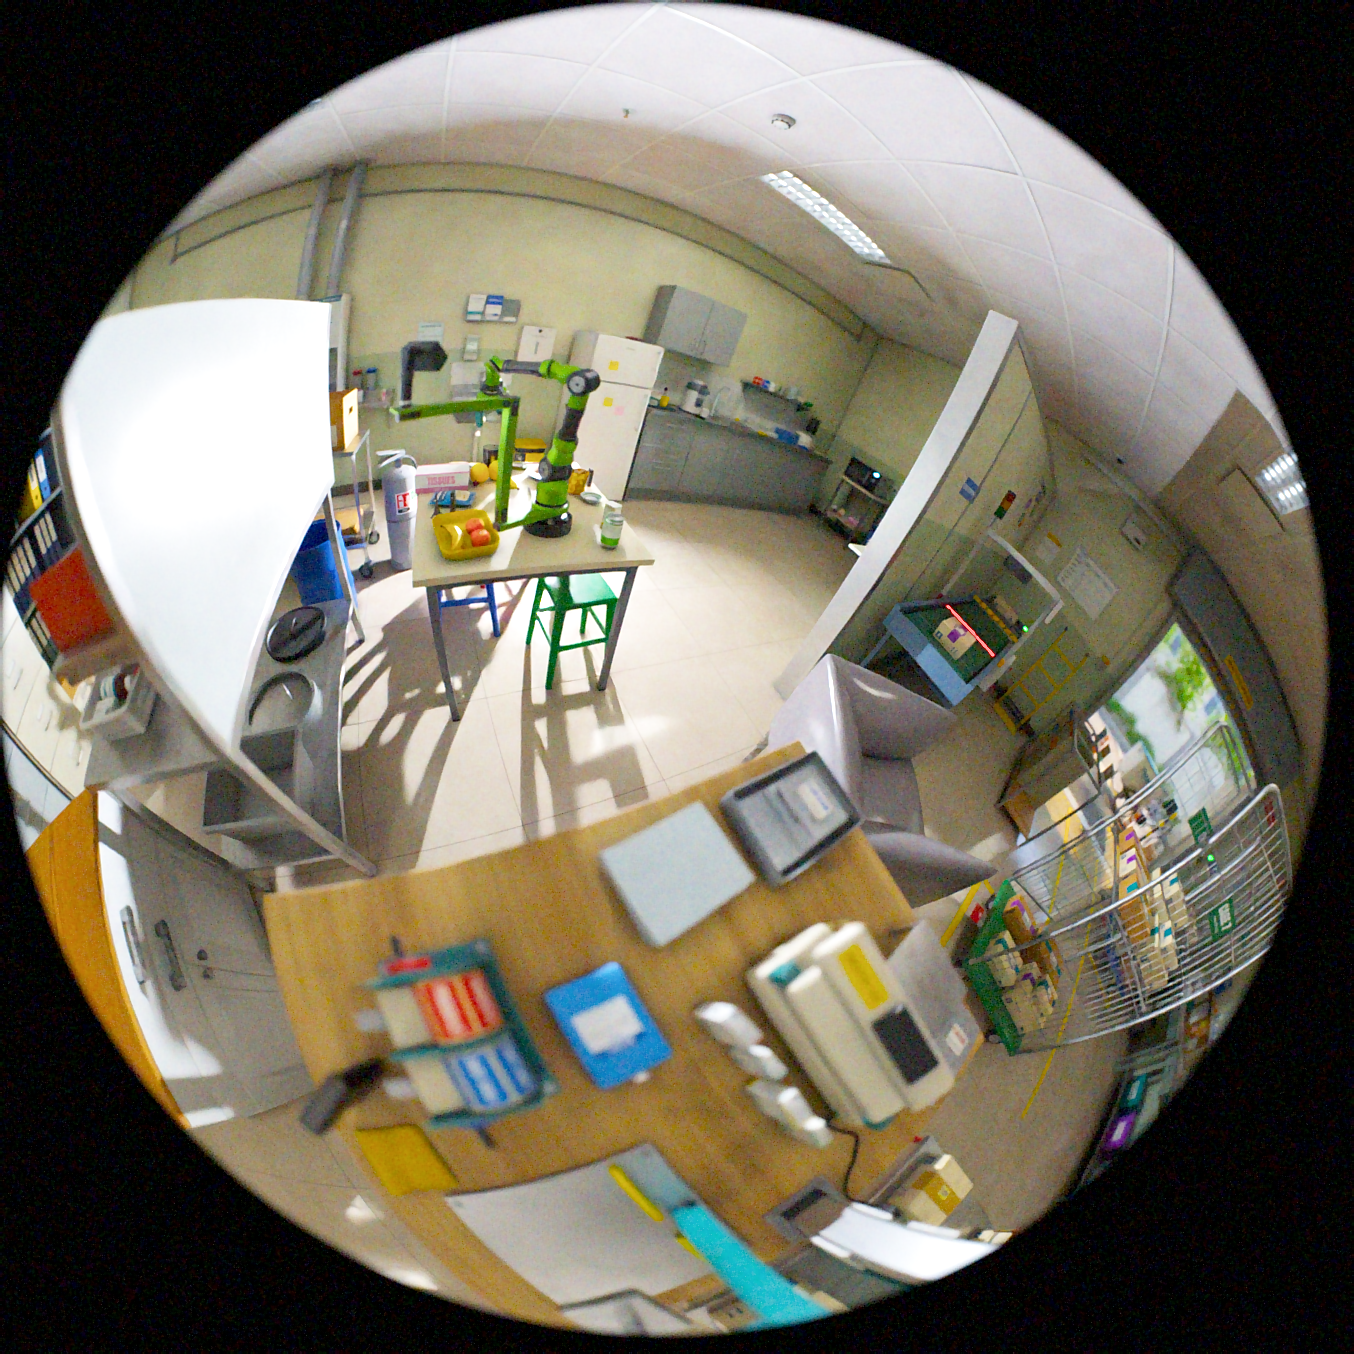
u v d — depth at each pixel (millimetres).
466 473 1218
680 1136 240
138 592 130
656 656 2024
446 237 1155
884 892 584
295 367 445
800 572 3347
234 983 278
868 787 1152
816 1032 305
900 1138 205
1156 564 1319
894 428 3587
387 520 1670
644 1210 126
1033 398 923
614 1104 267
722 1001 406
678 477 3330
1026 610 2790
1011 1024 726
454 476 1203
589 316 2213
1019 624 2637
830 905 548
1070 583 2273
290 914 281
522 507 1274
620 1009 354
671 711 1800
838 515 4326
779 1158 210
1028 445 1235
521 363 789
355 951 299
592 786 1428
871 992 312
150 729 236
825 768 708
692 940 466
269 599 536
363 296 1195
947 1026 355
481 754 1368
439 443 2498
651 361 2280
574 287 1949
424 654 1584
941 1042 332
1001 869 1612
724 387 3143
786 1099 240
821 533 4461
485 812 1222
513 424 791
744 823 583
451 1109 165
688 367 2946
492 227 1248
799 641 2536
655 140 622
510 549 1074
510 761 1390
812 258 1853
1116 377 595
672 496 3553
